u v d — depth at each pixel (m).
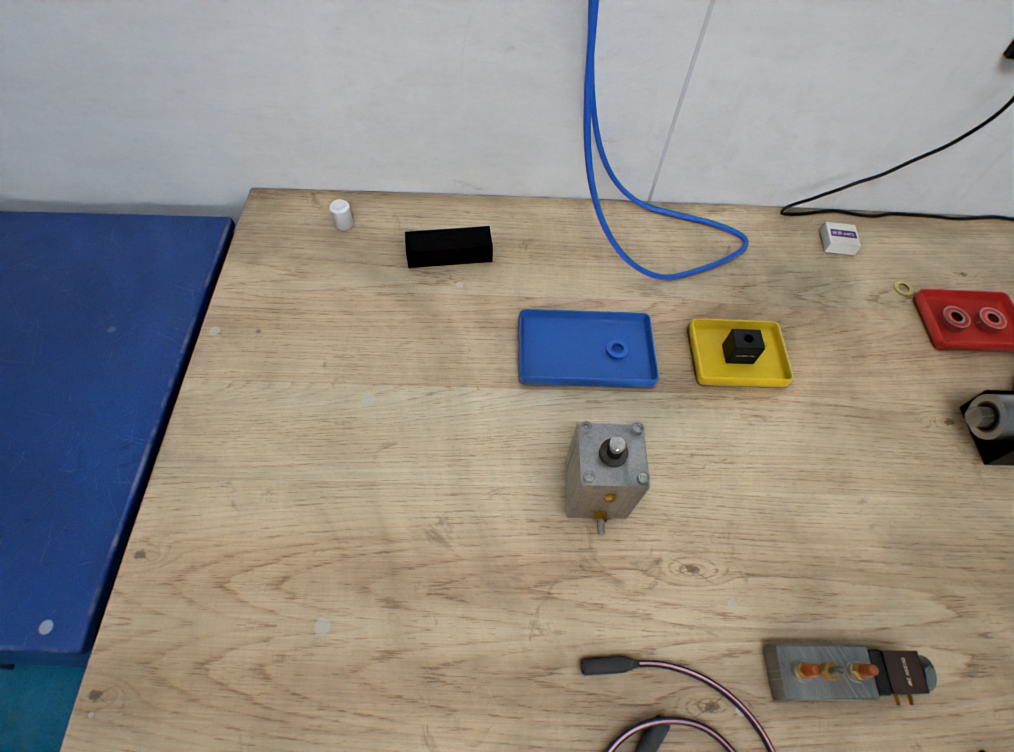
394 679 0.398
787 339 0.559
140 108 0.563
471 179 0.636
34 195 0.661
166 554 0.436
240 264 0.585
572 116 0.566
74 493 0.465
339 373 0.523
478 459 0.485
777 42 0.498
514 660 0.407
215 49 0.511
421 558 0.441
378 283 0.578
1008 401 0.465
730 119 0.565
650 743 0.374
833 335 0.564
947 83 0.526
